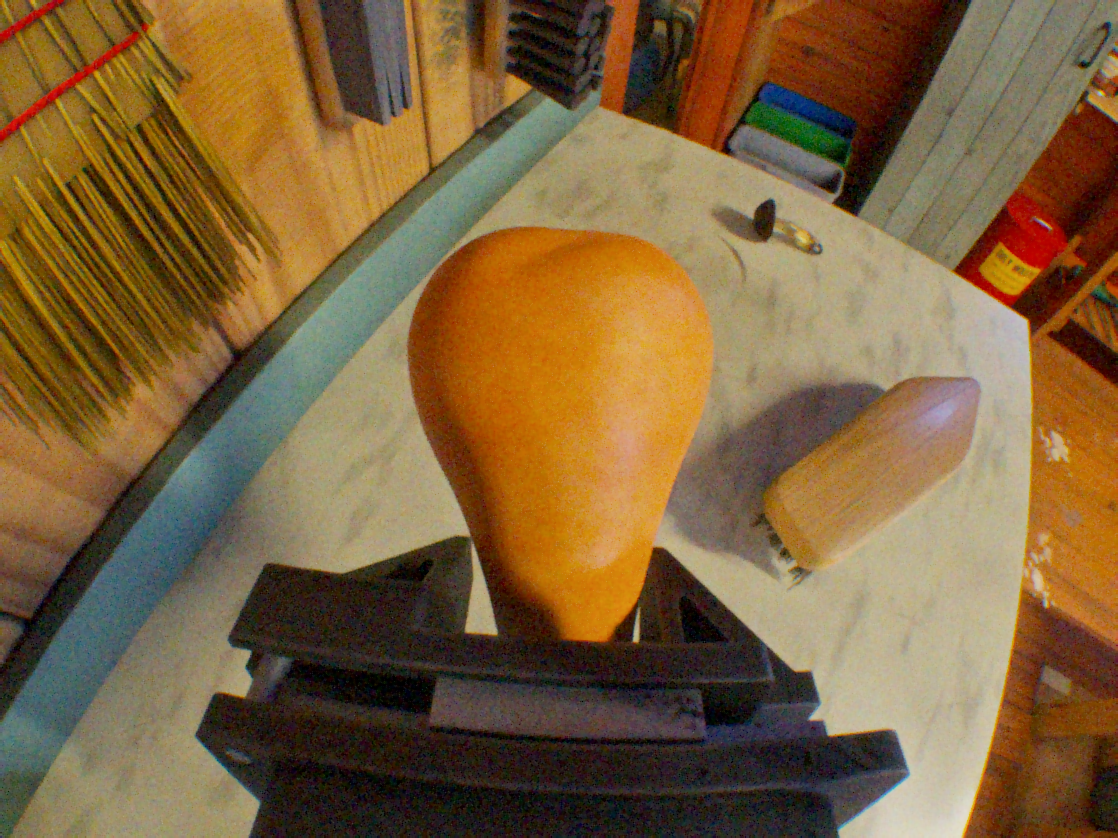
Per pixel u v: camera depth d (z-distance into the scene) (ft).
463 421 0.325
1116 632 3.475
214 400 0.863
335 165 0.906
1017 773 2.980
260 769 0.224
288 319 0.949
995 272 4.856
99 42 0.358
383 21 0.629
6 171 0.338
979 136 3.876
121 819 0.672
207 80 0.592
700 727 0.230
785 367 1.174
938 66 3.679
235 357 0.926
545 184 1.441
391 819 0.195
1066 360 5.095
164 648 0.834
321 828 0.188
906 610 0.909
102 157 0.430
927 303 1.306
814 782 0.195
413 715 0.251
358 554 0.946
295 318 0.950
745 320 1.234
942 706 0.813
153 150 0.518
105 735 0.741
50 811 0.650
